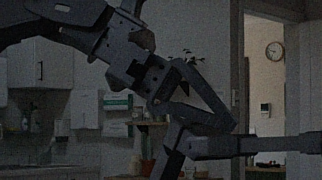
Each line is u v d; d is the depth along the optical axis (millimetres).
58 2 680
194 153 1024
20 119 5837
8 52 5716
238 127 5164
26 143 5881
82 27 685
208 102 642
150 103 636
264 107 9647
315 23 5840
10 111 5751
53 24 707
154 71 636
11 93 5767
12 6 683
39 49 5594
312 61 5861
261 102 9703
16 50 5666
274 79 9611
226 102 5102
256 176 7946
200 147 1017
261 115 9666
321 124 5745
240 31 5210
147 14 5520
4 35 691
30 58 5576
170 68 635
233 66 5135
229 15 5121
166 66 635
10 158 5732
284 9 5812
